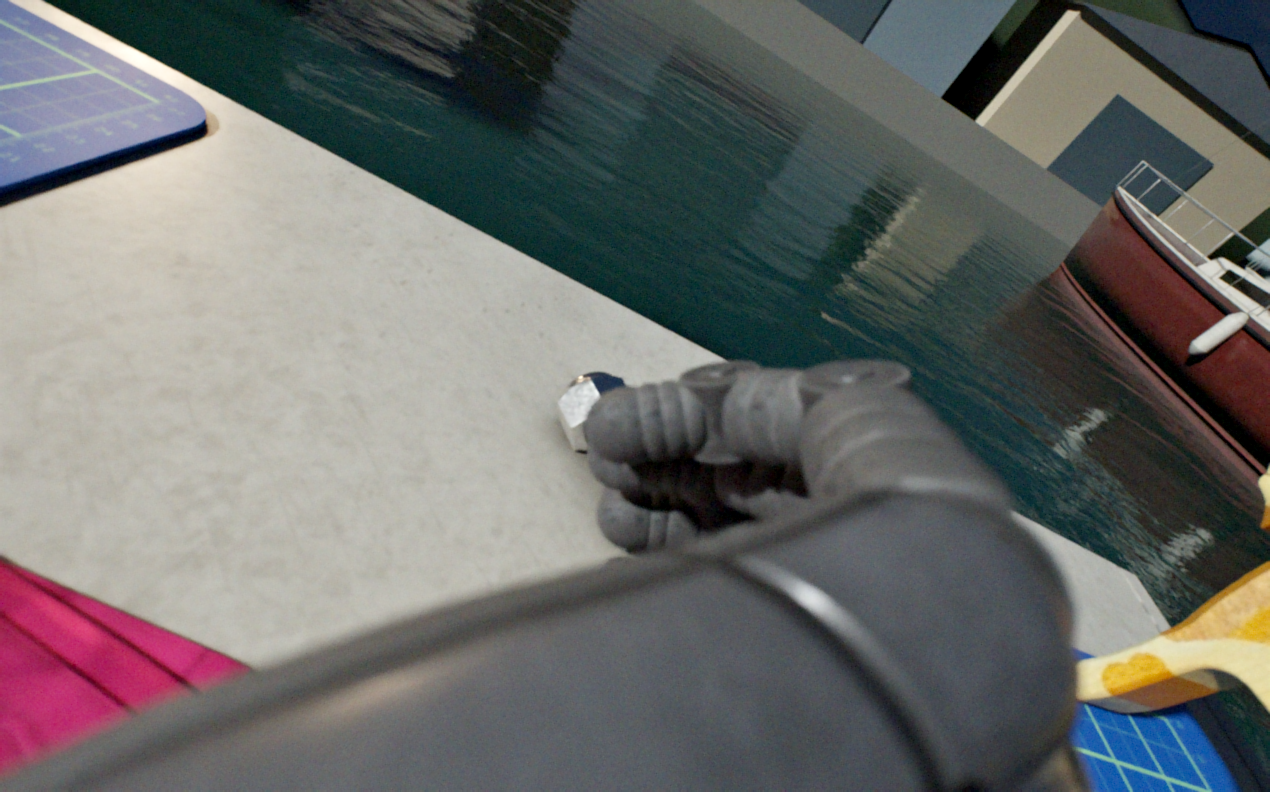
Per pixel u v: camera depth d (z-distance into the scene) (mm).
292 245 189
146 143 188
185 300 155
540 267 253
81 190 164
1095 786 184
